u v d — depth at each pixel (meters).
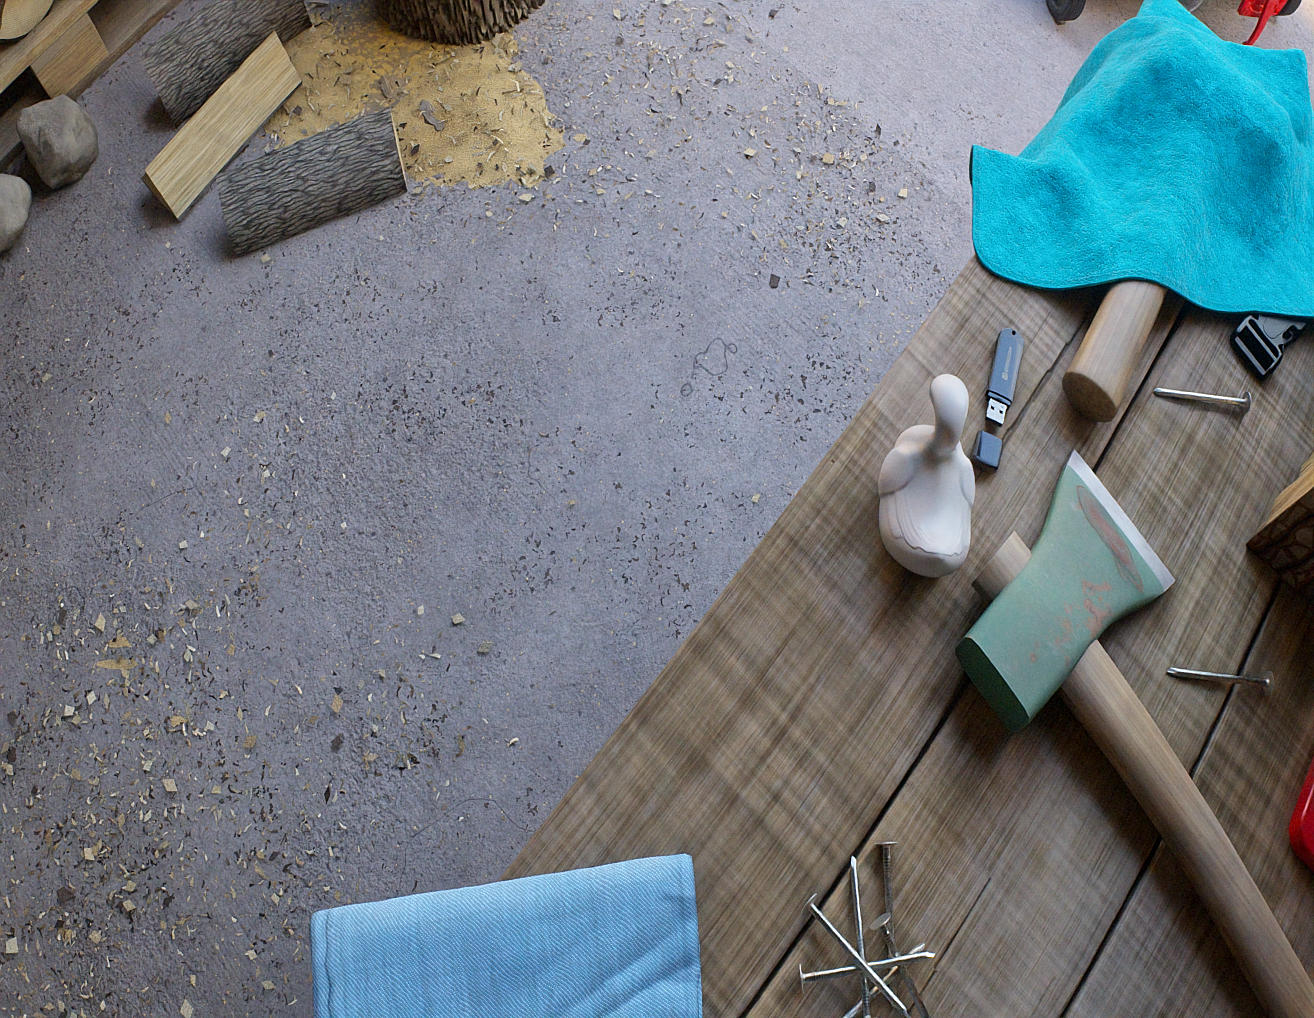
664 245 1.506
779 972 0.411
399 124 1.603
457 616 1.297
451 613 1.304
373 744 1.242
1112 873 0.419
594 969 0.399
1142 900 0.414
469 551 1.335
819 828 0.432
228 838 1.198
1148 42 0.570
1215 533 0.478
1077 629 0.433
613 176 1.557
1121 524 0.471
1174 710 0.446
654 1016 0.395
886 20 1.681
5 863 1.178
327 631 1.297
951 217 1.524
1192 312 0.526
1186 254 0.511
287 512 1.359
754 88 1.622
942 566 0.430
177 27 1.572
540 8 1.698
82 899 1.165
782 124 1.593
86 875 1.173
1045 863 0.423
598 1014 0.394
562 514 1.353
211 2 1.591
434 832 1.203
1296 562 0.451
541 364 1.436
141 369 1.449
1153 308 0.497
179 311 1.485
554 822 0.435
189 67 1.586
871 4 1.696
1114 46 0.604
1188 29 0.573
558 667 1.277
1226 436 0.498
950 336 0.521
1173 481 0.489
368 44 1.677
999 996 0.403
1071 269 0.524
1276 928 0.386
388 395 1.423
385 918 0.406
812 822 0.433
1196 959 0.403
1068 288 0.521
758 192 1.542
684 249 1.504
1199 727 0.442
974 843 0.427
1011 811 0.432
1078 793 0.433
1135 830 0.426
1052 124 0.606
